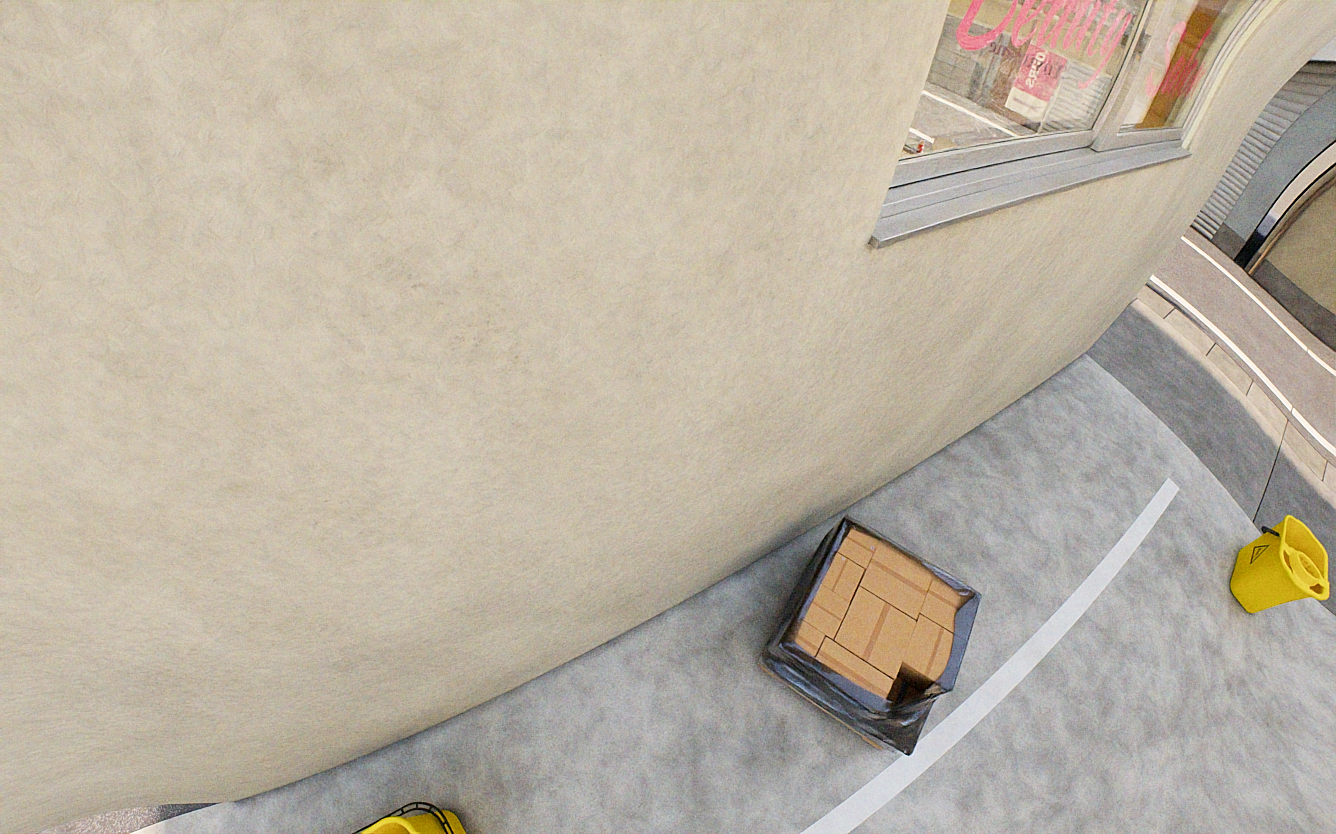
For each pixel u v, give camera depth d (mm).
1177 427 2560
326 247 312
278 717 894
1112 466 2382
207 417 350
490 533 732
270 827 1310
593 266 448
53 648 406
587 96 327
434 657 1043
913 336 1000
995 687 1703
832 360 878
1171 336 3152
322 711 984
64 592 367
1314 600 1709
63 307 227
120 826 1200
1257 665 1551
